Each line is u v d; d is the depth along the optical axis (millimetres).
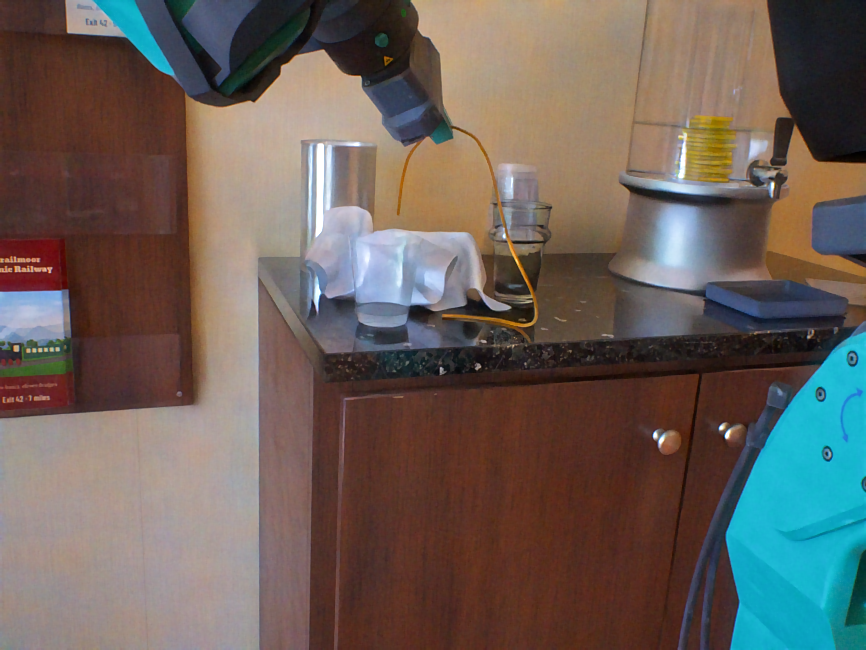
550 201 1350
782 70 423
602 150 1356
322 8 409
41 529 1224
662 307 1040
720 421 1010
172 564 1308
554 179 1342
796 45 409
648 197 1162
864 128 391
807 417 424
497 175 1307
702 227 1125
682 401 982
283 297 996
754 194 1098
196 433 1261
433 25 1208
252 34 399
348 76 1188
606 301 1054
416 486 893
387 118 779
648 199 1163
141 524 1273
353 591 903
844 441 397
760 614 522
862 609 439
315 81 1175
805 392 425
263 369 1192
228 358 1245
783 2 412
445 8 1207
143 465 1248
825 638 440
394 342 834
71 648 1292
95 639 1301
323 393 847
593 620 1032
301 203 1105
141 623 1319
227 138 1157
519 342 858
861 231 420
